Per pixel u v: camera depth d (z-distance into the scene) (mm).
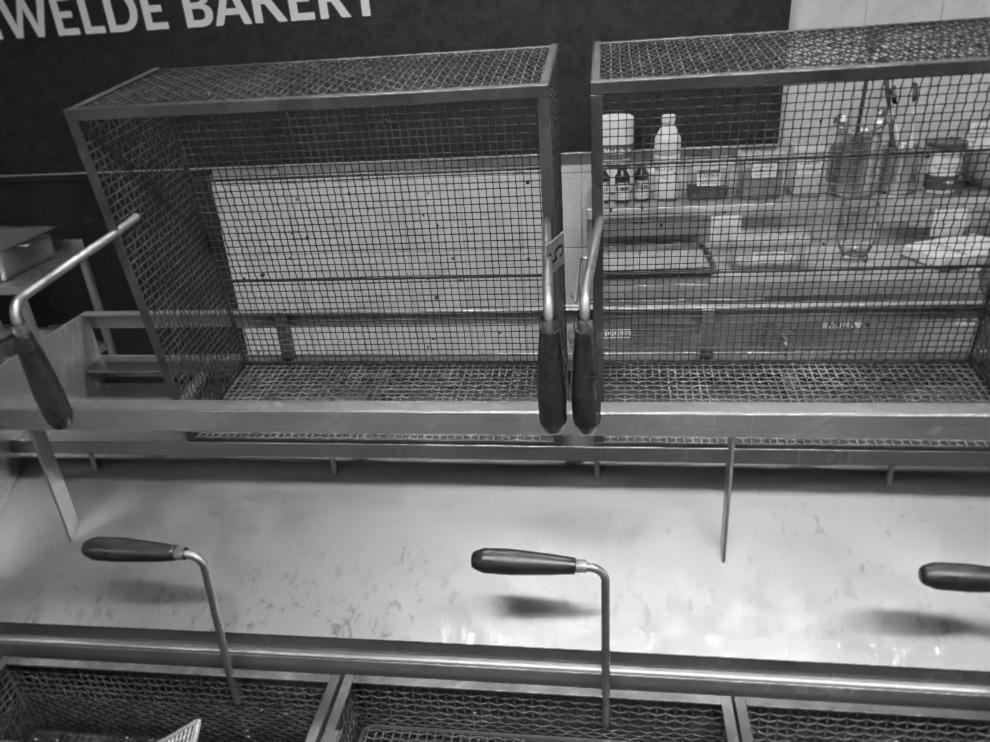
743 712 869
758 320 1140
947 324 2039
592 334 698
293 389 1172
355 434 1067
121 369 1275
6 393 1113
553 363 713
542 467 1036
